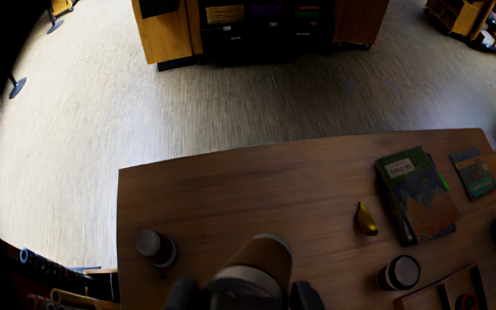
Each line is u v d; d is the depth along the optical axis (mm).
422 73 2043
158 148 1481
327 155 666
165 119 1573
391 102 1818
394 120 1745
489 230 623
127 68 1766
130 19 2114
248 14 1587
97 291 801
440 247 591
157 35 1471
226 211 582
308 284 188
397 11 2567
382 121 1726
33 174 1297
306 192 619
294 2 1558
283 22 1565
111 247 1205
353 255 567
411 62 2091
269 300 120
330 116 1692
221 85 1728
